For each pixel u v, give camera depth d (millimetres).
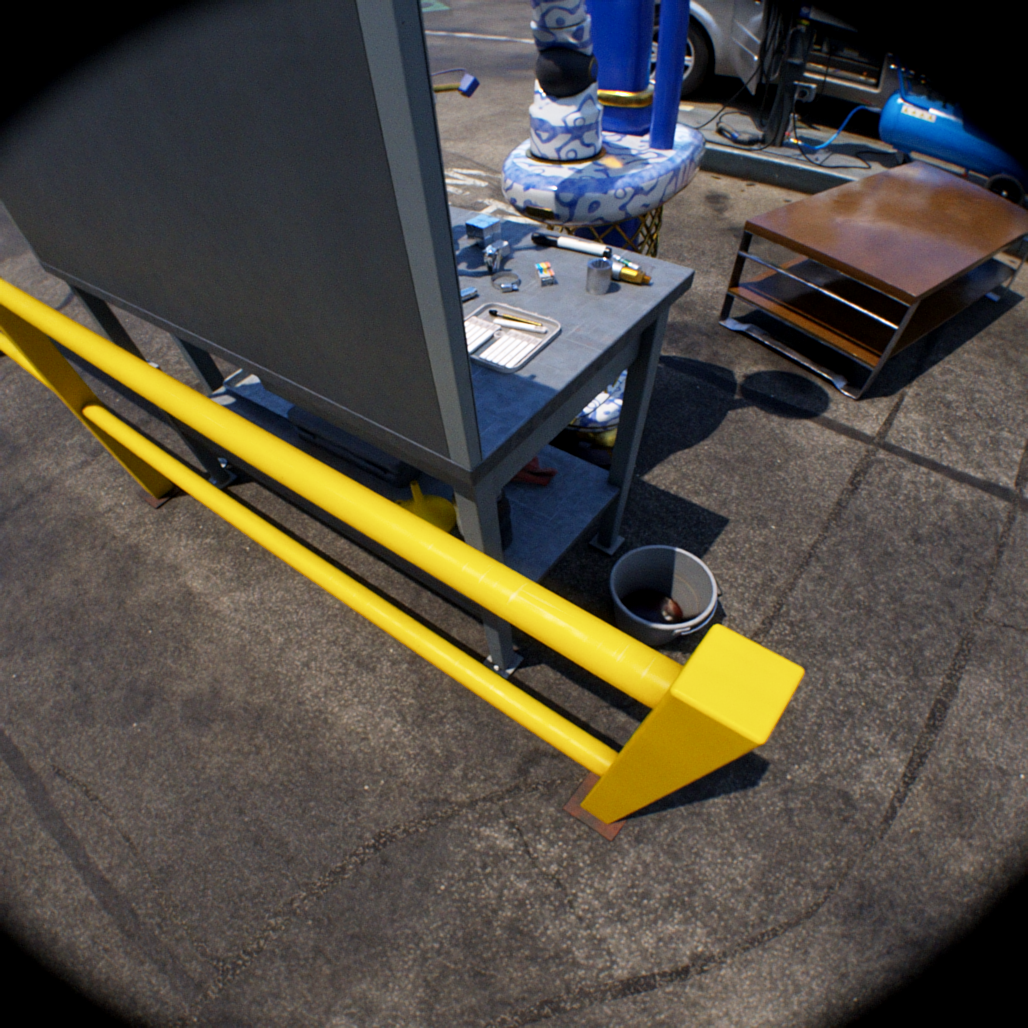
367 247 443
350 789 1218
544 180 1011
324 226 454
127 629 1497
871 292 1925
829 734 1204
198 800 1217
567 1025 922
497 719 1290
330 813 1189
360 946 1027
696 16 3217
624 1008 932
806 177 2714
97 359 797
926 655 1288
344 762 1254
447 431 593
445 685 1347
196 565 1609
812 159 2709
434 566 540
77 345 826
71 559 1656
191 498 1766
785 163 2723
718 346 2027
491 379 718
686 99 3851
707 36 3376
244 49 345
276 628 1470
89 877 1117
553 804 1170
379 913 1063
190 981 989
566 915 1040
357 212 417
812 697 1258
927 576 1414
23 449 1988
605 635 476
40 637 1498
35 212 871
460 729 1282
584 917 1035
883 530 1509
